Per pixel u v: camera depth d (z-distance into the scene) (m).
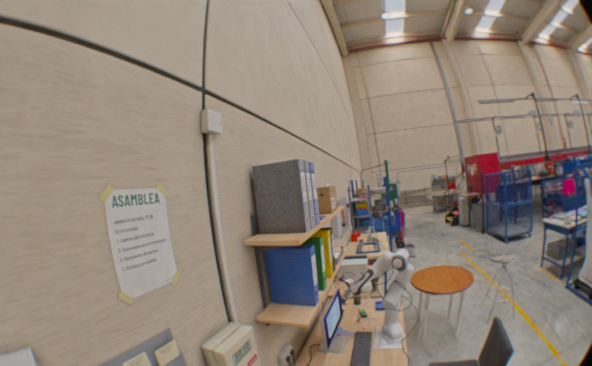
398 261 1.310
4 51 0.140
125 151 0.517
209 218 0.838
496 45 7.699
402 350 1.157
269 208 1.080
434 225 7.318
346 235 3.870
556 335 0.714
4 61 0.150
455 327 1.894
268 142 1.379
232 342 0.665
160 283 0.563
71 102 0.355
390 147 10.743
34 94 0.254
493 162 4.773
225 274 0.831
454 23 6.984
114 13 0.425
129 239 0.498
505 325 1.444
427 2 6.936
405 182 10.472
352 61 11.338
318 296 1.085
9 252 0.187
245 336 0.722
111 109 0.472
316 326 1.718
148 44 0.575
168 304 0.570
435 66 9.532
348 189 4.555
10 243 0.194
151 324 0.493
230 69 1.049
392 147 10.703
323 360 1.248
